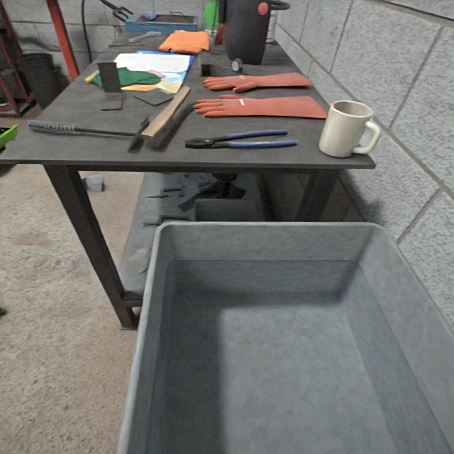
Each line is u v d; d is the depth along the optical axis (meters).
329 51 0.992
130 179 1.988
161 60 1.028
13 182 1.912
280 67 1.036
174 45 1.084
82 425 0.962
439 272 0.528
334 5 0.955
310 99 0.781
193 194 1.510
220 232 0.541
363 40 0.782
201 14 2.505
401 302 0.483
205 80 0.899
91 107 0.715
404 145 0.626
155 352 0.450
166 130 0.618
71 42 2.628
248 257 0.604
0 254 1.471
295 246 0.581
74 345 1.153
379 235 0.543
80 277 1.388
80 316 1.243
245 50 1.003
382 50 0.699
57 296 1.309
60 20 2.212
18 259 1.452
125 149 0.574
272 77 0.906
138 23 2.078
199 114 0.711
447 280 0.511
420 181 0.575
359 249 0.594
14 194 1.822
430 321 0.422
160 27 2.097
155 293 0.448
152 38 1.288
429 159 0.553
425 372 0.431
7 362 1.097
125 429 0.297
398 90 0.641
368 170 0.756
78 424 0.964
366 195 0.765
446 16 0.515
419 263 0.577
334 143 0.562
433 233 0.542
